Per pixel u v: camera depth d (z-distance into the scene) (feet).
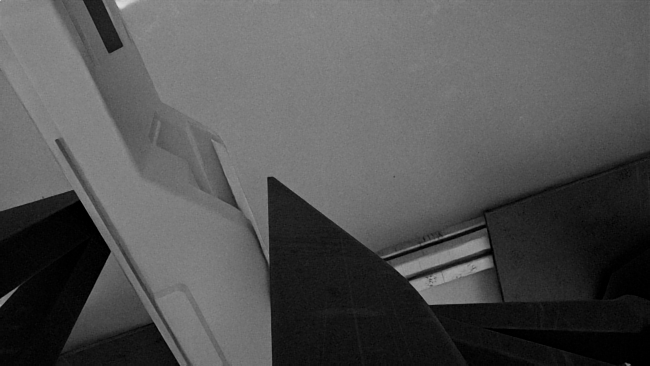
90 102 0.230
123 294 1.546
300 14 1.228
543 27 1.291
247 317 0.312
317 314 0.164
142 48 1.233
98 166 0.243
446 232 1.503
